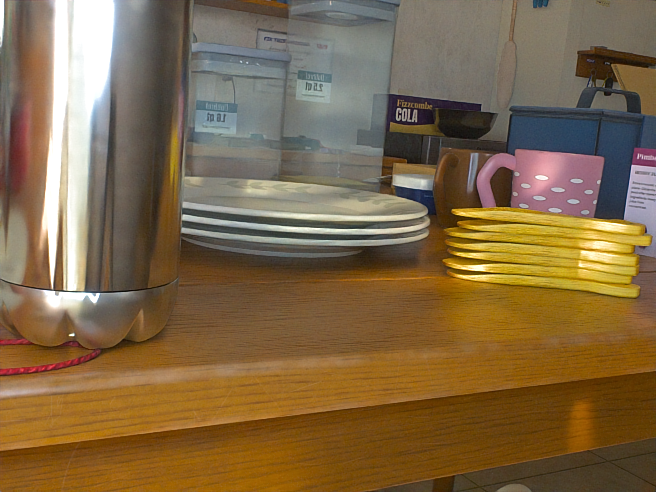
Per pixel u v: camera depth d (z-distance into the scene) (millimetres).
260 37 2680
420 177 994
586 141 843
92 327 317
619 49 3002
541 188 720
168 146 324
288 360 343
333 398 355
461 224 566
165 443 405
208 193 730
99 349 325
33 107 301
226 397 328
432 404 489
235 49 799
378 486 480
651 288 596
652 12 3052
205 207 540
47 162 303
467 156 827
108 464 392
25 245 310
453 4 3047
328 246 552
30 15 296
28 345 330
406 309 456
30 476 374
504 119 3150
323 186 787
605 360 442
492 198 754
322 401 353
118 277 317
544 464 2074
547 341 418
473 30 3116
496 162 747
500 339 407
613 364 446
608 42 2967
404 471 488
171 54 317
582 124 847
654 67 3114
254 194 755
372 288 507
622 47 3008
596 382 561
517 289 546
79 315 314
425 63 3034
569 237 555
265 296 458
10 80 305
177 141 331
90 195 306
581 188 715
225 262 551
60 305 312
